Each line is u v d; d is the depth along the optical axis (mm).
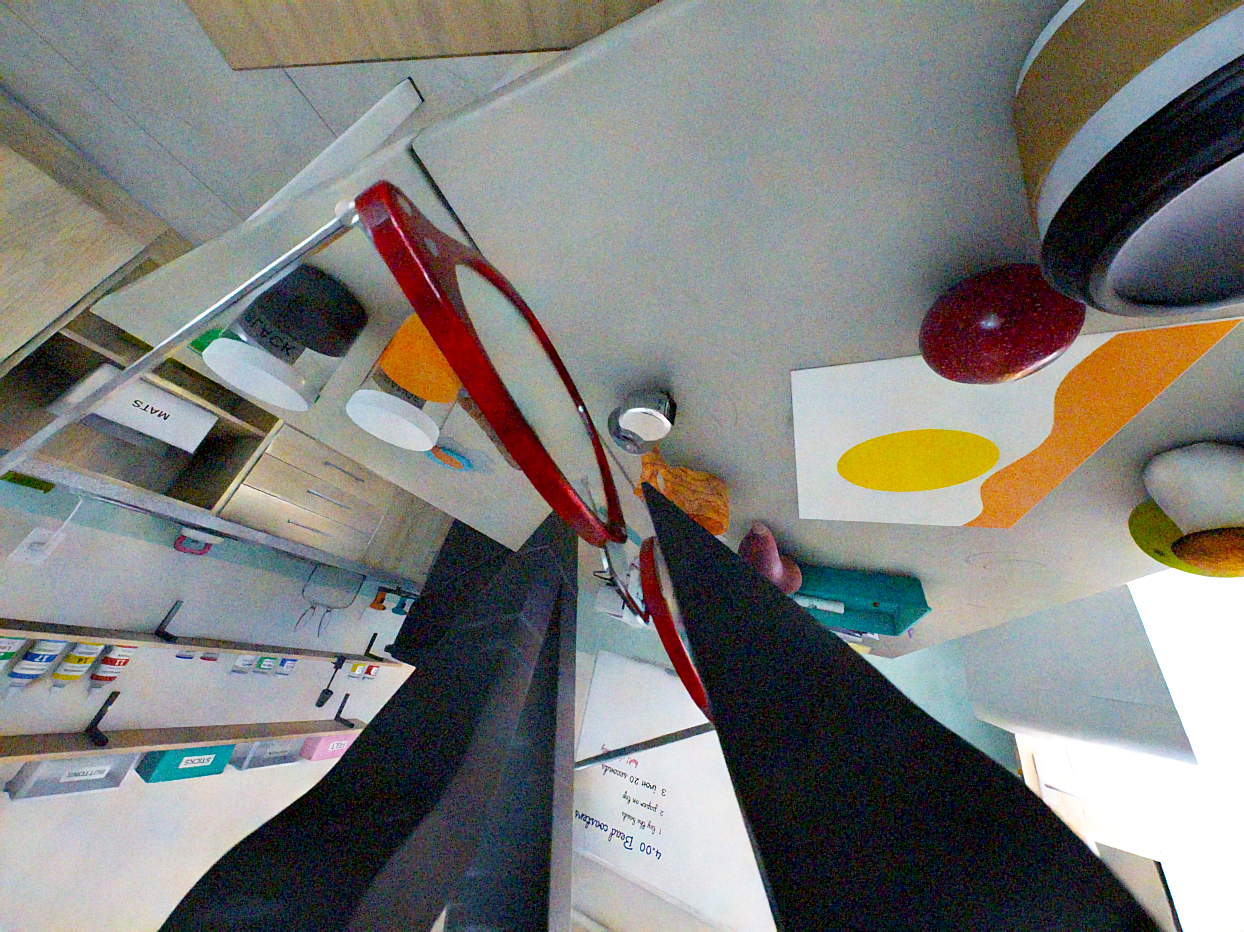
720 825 2112
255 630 1941
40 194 1045
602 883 2114
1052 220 101
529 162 204
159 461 1612
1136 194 84
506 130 194
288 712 2080
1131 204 85
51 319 1064
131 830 1577
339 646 2317
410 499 2118
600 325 295
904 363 259
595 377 352
